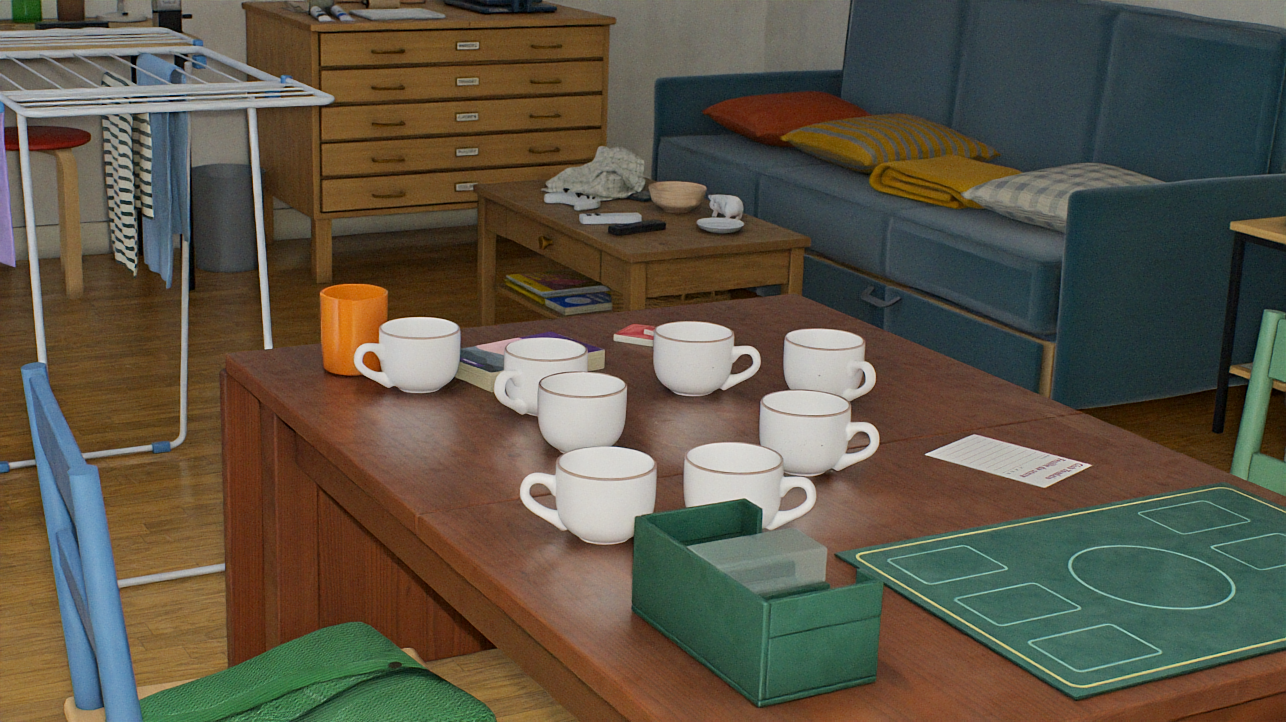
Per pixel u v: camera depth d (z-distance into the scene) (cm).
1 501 396.9
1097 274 445.1
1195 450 455.2
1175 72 498.0
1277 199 467.4
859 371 227.4
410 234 654.2
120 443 434.7
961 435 218.6
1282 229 448.5
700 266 459.3
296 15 580.2
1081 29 528.4
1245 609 171.8
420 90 581.2
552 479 183.0
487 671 326.7
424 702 200.3
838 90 632.4
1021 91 550.5
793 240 468.4
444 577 197.0
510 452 207.7
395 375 225.4
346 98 570.5
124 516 391.0
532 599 169.5
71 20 577.6
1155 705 154.3
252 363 237.1
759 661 149.4
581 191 507.3
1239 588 176.5
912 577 176.4
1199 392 502.0
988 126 563.6
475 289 583.1
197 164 620.1
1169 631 166.5
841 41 667.8
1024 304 453.1
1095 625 167.2
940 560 180.7
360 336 231.7
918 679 156.3
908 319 494.4
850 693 153.4
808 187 529.2
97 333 522.1
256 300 561.9
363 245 635.7
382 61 573.0
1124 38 514.3
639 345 250.8
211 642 334.2
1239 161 480.5
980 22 565.6
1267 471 238.3
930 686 155.1
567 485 180.3
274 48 592.0
